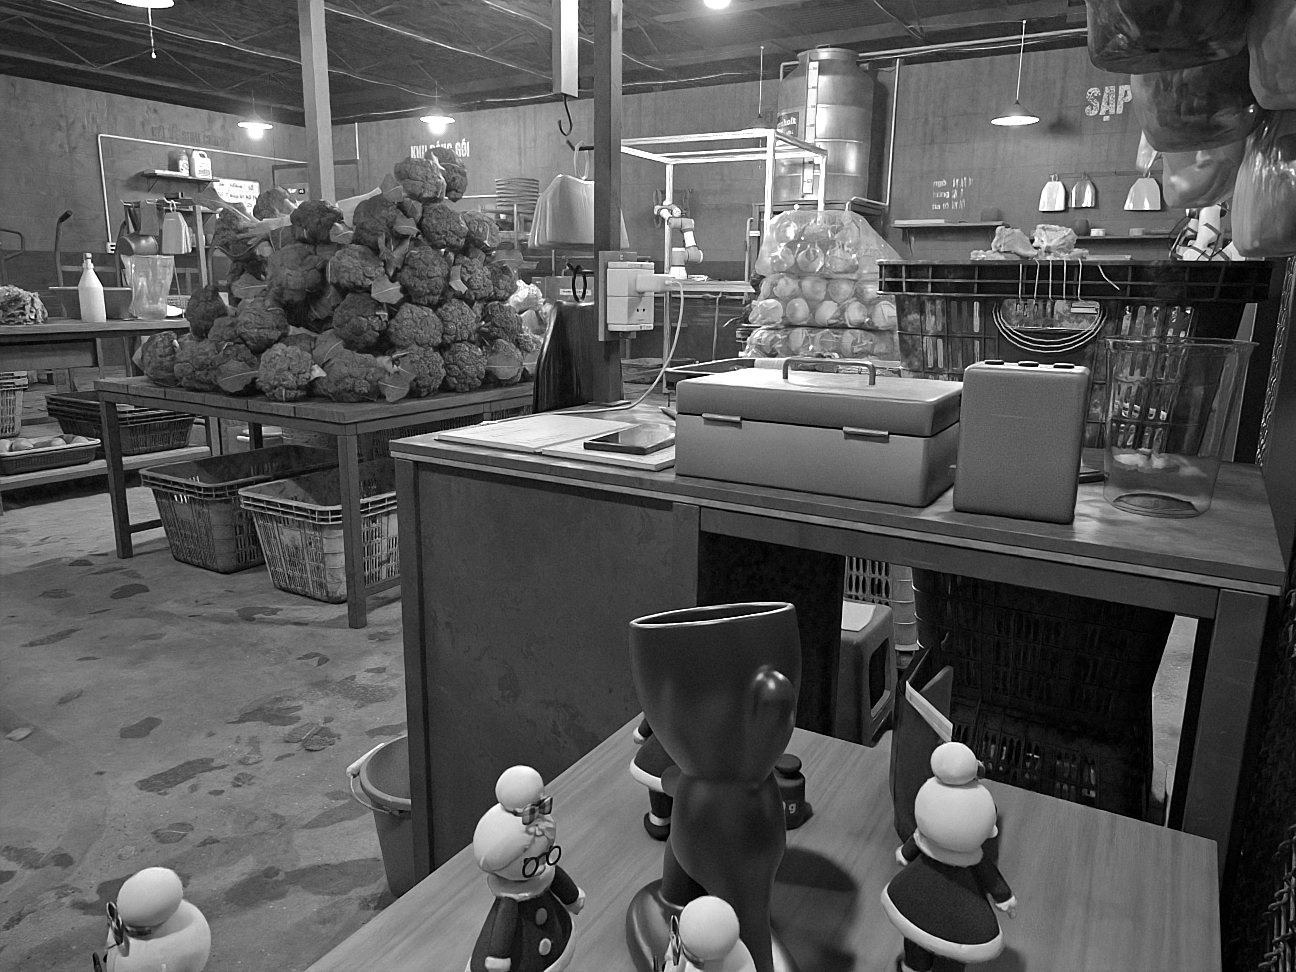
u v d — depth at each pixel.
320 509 2.469
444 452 1.027
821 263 3.273
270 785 1.690
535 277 8.715
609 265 1.327
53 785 1.679
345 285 2.541
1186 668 2.271
